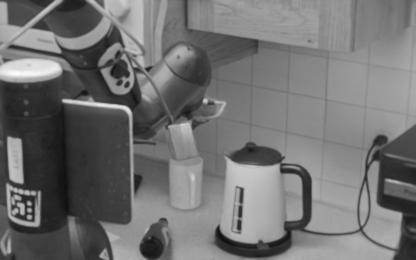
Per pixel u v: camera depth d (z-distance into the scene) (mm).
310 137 2202
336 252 1964
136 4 1889
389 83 2036
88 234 1212
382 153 1642
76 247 1193
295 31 1774
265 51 2208
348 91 2104
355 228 2084
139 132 1448
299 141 2224
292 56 2167
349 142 2141
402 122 2044
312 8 1745
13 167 1090
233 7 1843
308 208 1930
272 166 1907
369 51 2043
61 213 1128
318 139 2190
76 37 1217
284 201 1963
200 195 2196
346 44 1715
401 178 1628
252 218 1922
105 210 1131
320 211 2179
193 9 1904
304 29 1760
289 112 2217
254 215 1921
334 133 2159
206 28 1898
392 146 1671
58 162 1104
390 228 2084
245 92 2278
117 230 2068
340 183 2188
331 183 2203
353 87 2094
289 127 2230
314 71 2143
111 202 1124
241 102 2294
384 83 2043
